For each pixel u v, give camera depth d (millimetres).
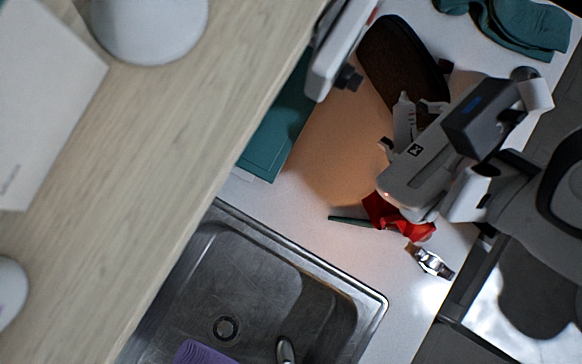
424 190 444
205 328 848
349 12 283
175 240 234
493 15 707
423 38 742
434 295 692
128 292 231
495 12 697
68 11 249
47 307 229
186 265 789
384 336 684
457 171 453
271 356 843
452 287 1332
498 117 321
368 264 697
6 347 227
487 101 315
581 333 670
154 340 845
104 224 235
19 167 211
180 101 243
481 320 671
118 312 229
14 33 167
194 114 242
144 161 239
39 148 219
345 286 691
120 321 229
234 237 869
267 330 849
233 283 859
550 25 702
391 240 702
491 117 318
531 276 680
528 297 676
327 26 271
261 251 866
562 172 307
